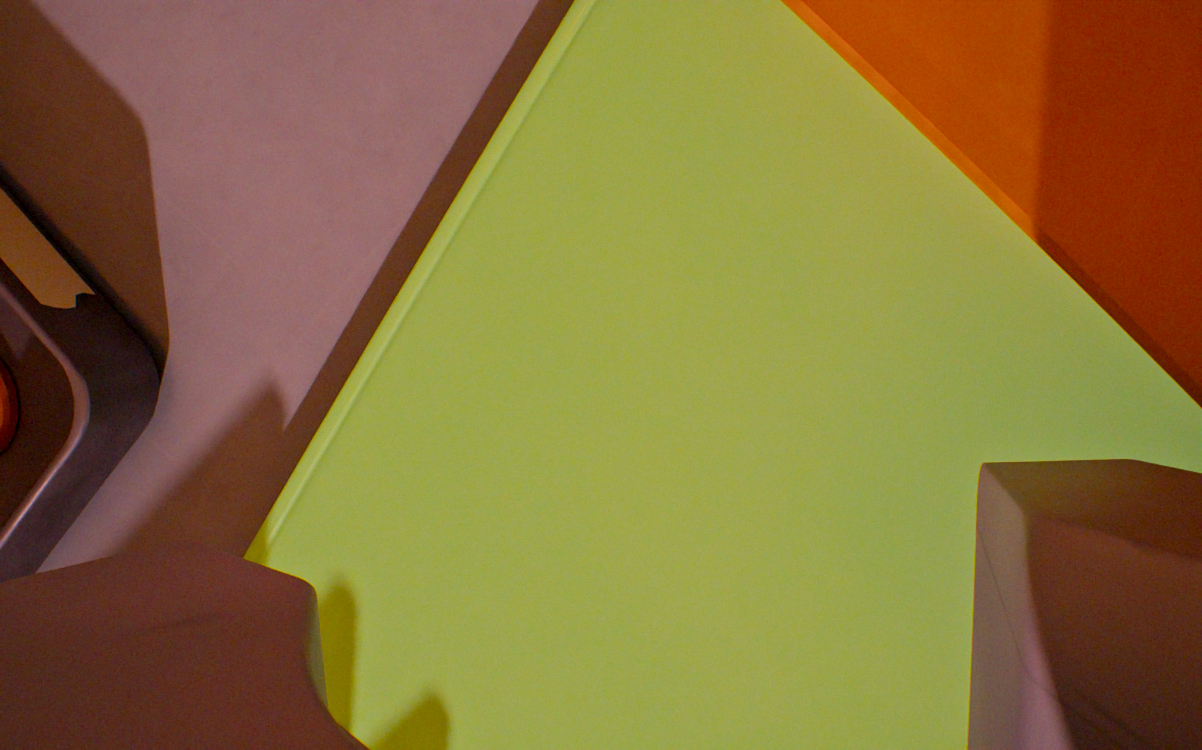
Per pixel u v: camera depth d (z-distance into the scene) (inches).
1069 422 12.99
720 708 14.11
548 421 14.30
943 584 13.42
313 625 4.44
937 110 6.86
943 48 6.88
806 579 13.77
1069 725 4.96
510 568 14.55
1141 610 4.59
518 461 14.42
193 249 15.64
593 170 13.95
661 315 13.90
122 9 15.61
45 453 16.20
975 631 6.14
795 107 13.38
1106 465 5.75
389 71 14.85
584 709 14.48
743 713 14.05
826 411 13.57
